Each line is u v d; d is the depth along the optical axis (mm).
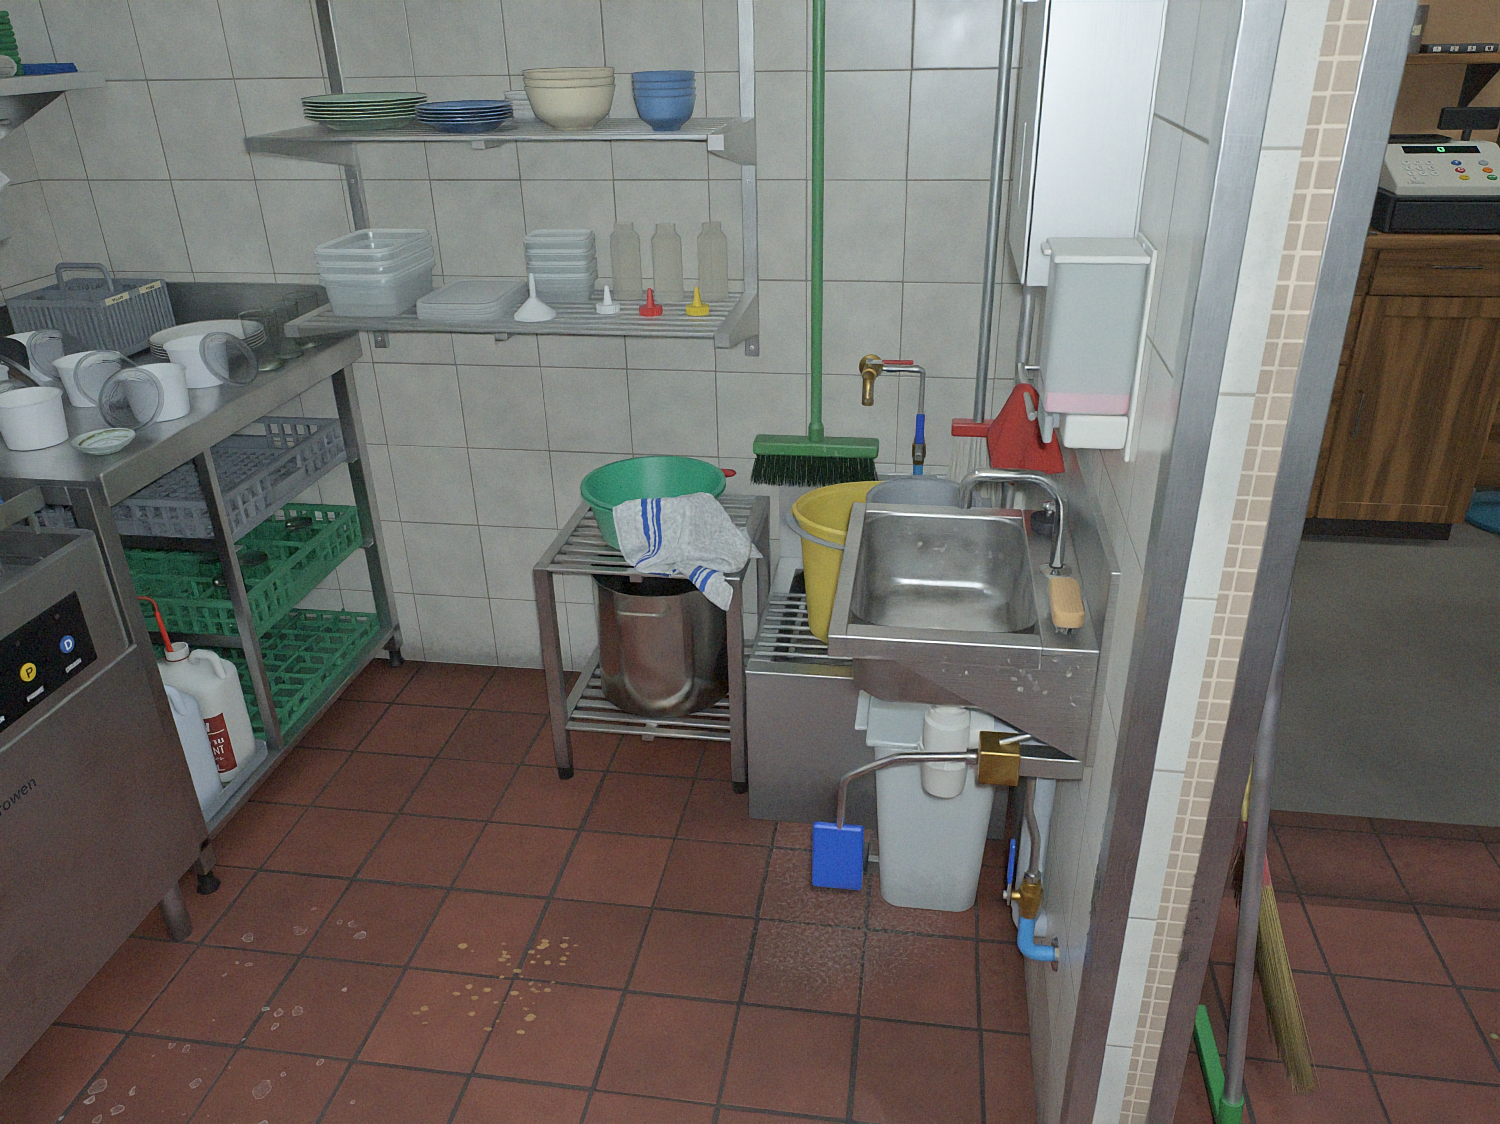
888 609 1609
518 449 2608
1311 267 911
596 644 2818
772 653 2211
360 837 2299
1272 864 2174
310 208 2427
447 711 2710
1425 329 3143
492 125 2020
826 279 2325
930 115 2155
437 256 2431
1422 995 1882
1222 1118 1583
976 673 1309
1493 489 3804
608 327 2110
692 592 2298
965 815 1954
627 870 2194
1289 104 862
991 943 2005
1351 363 3211
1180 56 1053
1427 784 2386
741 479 2555
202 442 2004
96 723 1752
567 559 2262
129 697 1823
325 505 2692
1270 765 1316
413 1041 1837
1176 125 1055
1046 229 1237
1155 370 1093
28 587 1604
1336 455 3332
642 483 2447
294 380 2286
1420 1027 1823
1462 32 3263
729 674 2271
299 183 2406
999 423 1766
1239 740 1113
